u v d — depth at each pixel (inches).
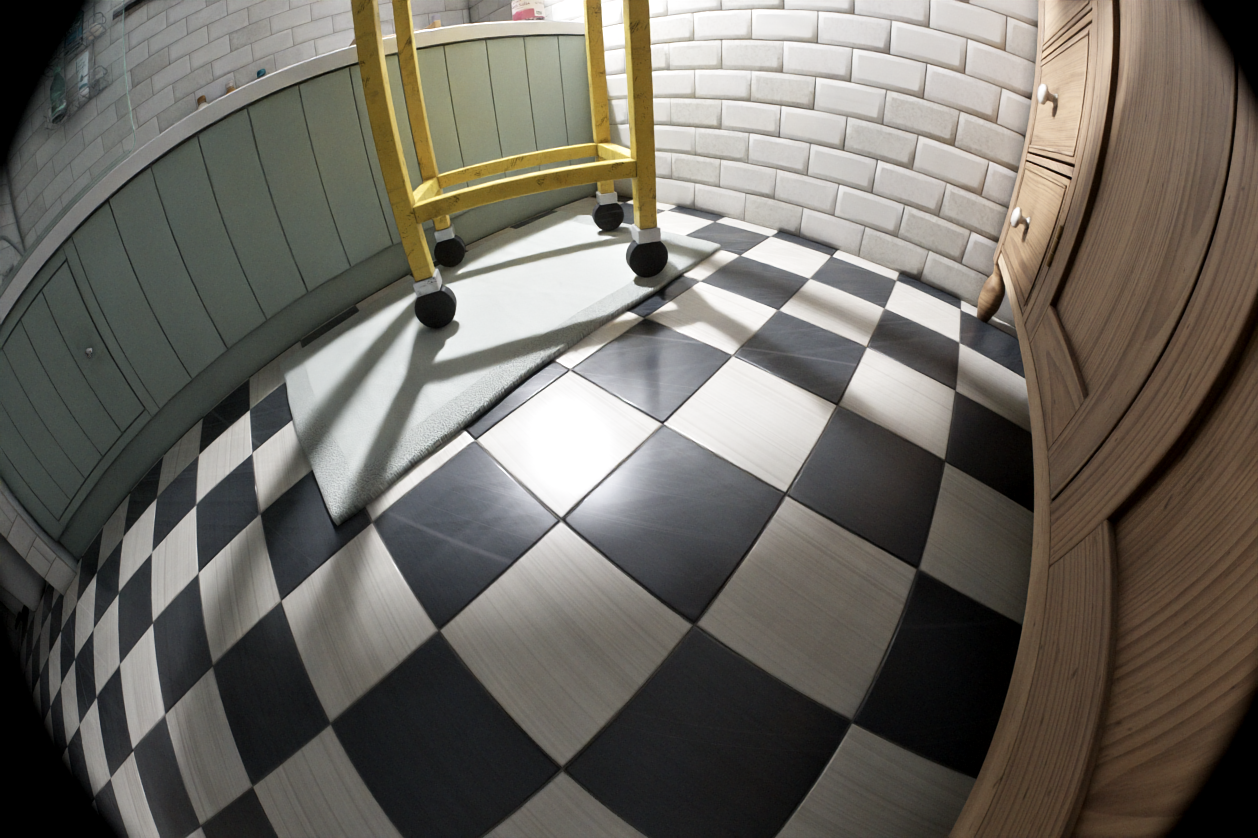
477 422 17.38
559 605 11.34
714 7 22.90
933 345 20.48
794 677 9.20
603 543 12.96
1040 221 11.24
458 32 21.79
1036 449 7.92
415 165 26.67
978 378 18.11
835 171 26.70
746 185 32.96
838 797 6.17
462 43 23.08
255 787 4.07
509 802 6.61
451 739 7.85
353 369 20.73
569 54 31.37
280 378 21.29
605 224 32.82
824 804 6.11
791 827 5.77
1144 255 3.45
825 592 11.06
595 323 22.15
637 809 6.67
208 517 12.34
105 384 9.19
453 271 29.86
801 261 28.73
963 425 15.65
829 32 19.26
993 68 12.86
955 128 17.93
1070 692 2.32
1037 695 3.06
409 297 27.18
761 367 19.34
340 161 21.26
